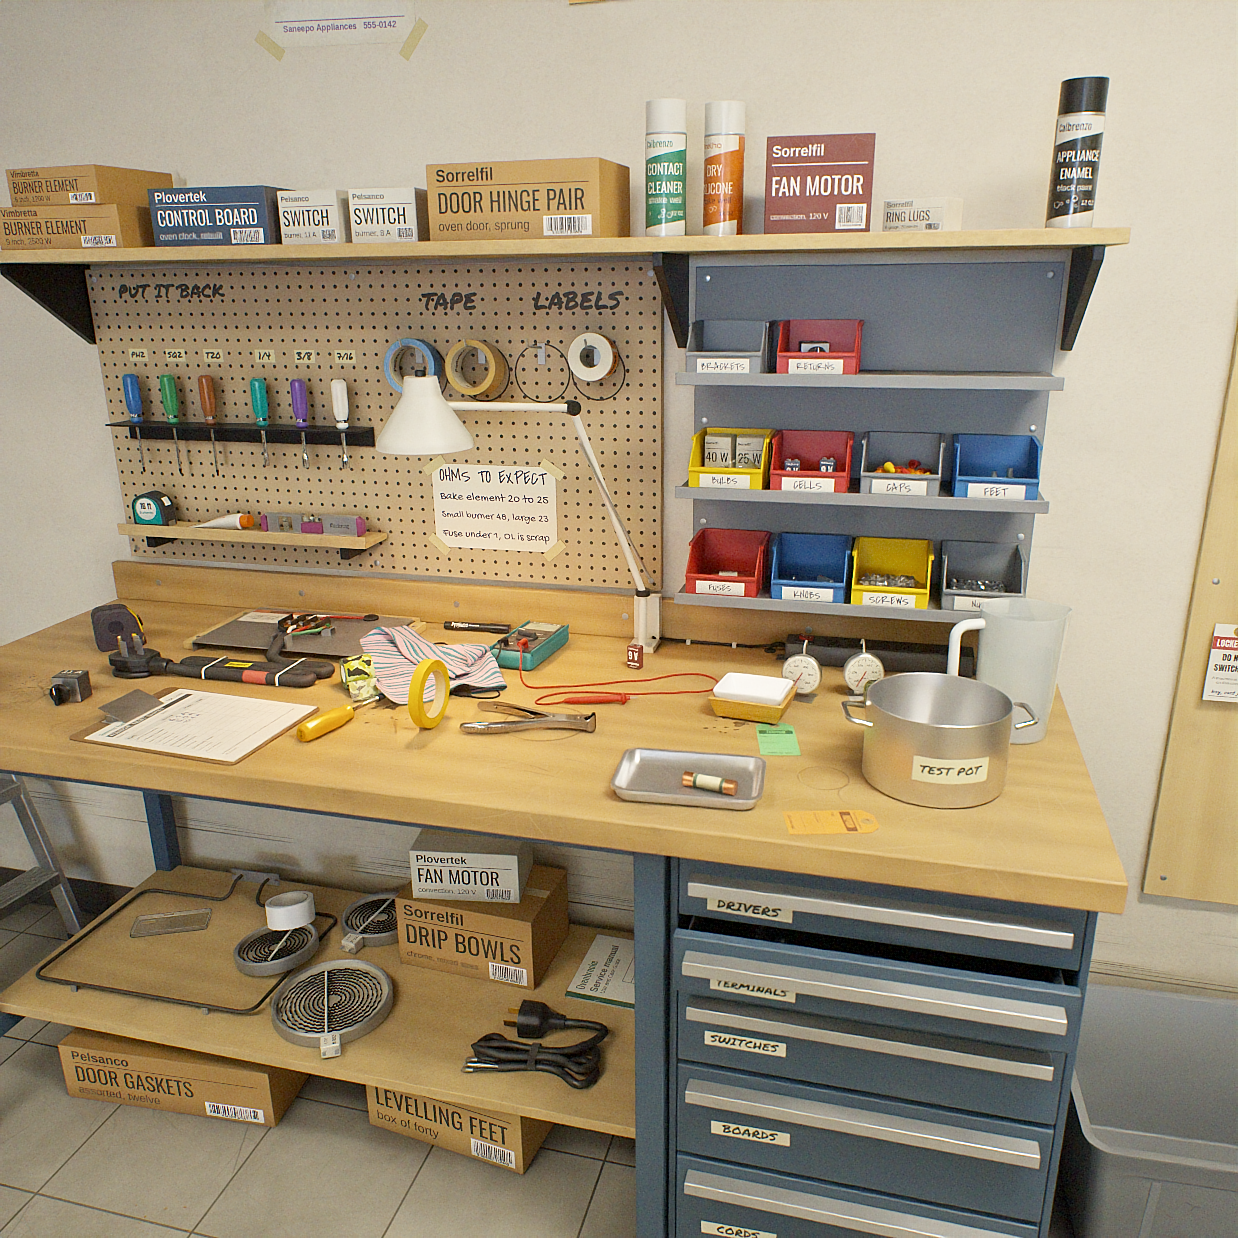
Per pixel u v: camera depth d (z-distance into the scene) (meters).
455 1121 1.960
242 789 1.525
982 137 1.677
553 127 1.843
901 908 1.327
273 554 2.239
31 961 2.560
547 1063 1.863
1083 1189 1.705
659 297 1.863
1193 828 1.915
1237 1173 1.561
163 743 1.612
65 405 2.287
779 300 1.821
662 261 1.653
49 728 1.682
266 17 1.912
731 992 1.415
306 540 2.095
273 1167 1.957
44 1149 2.004
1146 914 2.009
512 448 2.024
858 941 1.525
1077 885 1.239
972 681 1.512
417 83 1.880
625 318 1.890
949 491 1.752
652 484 1.973
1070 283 1.684
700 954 1.403
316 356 2.071
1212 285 1.658
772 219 1.597
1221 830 1.903
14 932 2.675
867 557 1.899
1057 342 1.741
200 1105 2.068
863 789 1.454
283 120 1.965
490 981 2.103
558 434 1.991
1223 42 1.558
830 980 1.348
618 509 2.006
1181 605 1.819
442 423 1.650
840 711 1.715
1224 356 1.685
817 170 1.564
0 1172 1.953
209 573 2.285
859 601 1.763
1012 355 1.752
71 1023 2.024
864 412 1.843
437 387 1.666
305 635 2.046
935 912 1.318
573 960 2.169
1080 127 1.475
